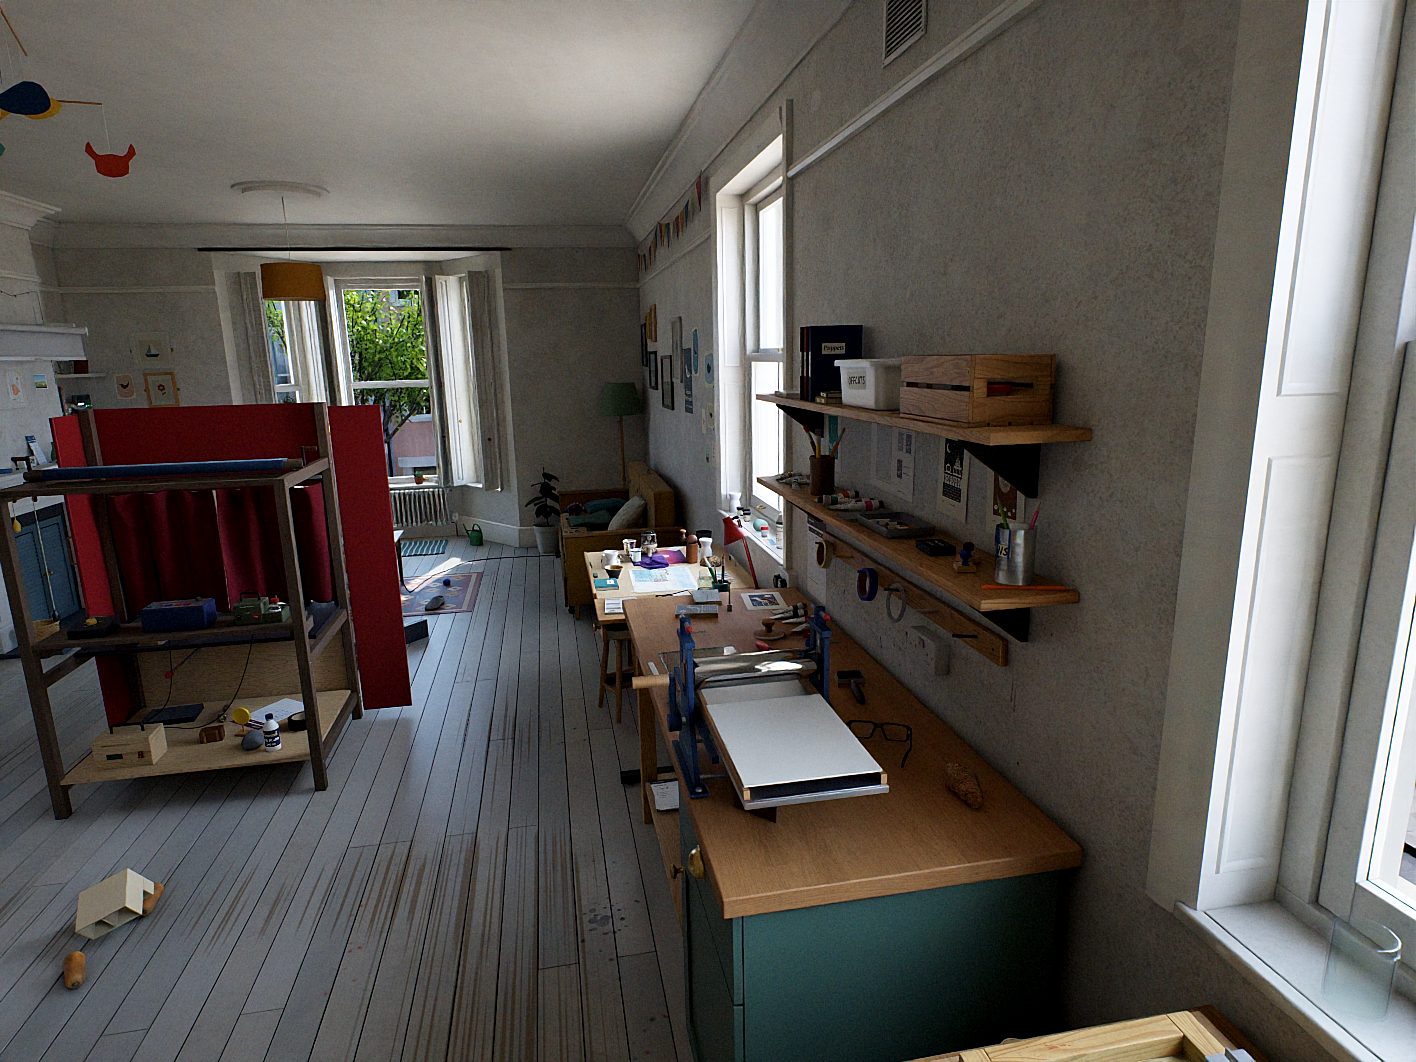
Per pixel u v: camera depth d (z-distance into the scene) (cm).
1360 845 115.7
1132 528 136.9
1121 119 133.5
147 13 273.2
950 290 192.1
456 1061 216.7
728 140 388.8
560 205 637.6
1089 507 147.5
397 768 373.1
